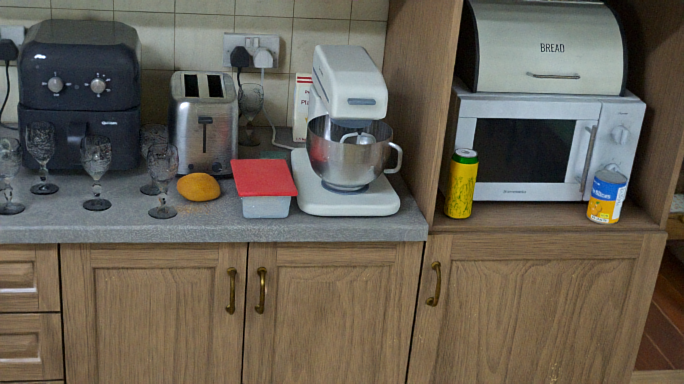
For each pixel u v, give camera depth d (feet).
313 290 6.992
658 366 10.798
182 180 6.929
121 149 7.022
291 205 6.968
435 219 7.112
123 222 6.498
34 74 6.693
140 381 7.077
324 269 6.955
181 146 7.097
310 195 6.890
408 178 7.458
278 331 7.119
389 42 8.106
